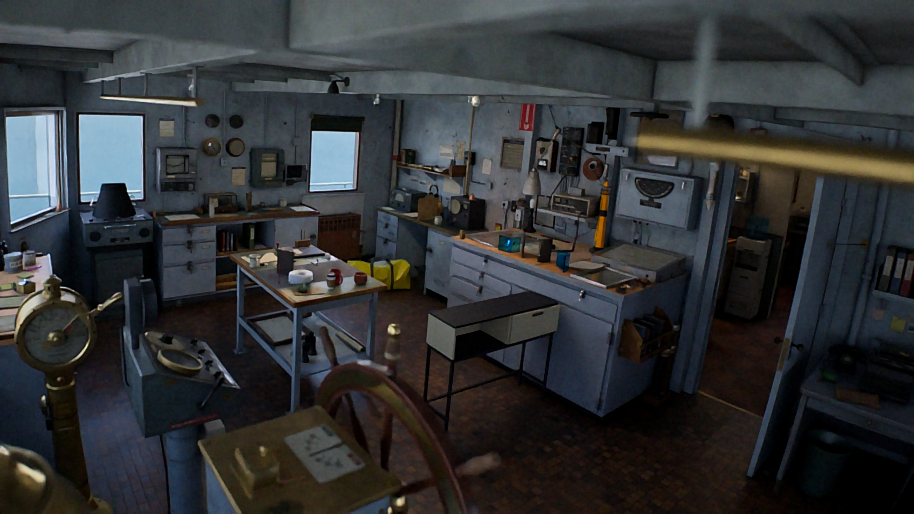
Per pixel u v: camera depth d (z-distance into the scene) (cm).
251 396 366.1
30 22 75.5
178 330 462.7
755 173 577.8
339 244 657.6
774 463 304.6
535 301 371.3
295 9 98.1
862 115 244.6
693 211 384.4
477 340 351.7
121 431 310.8
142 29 85.7
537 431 343.9
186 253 509.9
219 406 197.4
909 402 235.4
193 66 168.1
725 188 372.5
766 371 436.6
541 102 427.2
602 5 47.3
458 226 570.3
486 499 276.8
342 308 541.2
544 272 385.1
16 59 323.6
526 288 403.4
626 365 360.8
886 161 32.4
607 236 454.7
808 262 267.6
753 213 581.5
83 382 361.2
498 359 430.4
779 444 325.3
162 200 534.1
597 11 49.5
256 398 364.1
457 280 467.0
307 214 582.5
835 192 286.3
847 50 115.8
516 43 140.6
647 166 423.9
